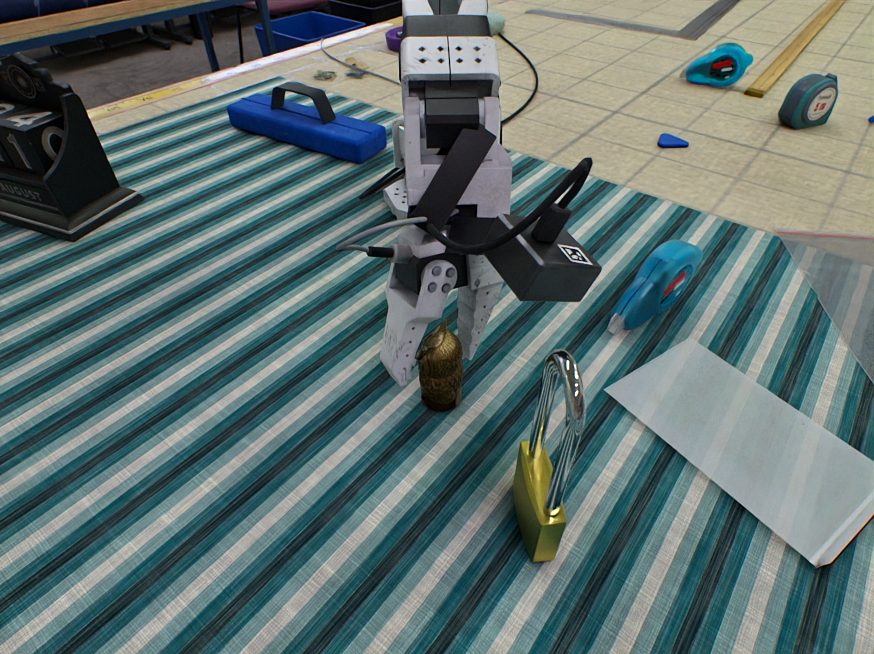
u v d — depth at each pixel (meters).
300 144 0.676
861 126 0.748
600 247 0.524
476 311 0.355
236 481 0.334
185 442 0.355
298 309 0.453
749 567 0.297
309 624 0.274
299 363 0.408
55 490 0.328
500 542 0.307
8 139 0.499
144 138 0.699
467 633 0.272
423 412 0.374
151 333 0.431
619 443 0.357
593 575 0.293
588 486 0.333
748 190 0.612
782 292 0.475
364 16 2.899
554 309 0.456
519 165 0.651
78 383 0.391
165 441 0.355
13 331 0.431
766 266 0.504
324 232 0.540
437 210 0.294
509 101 0.807
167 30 4.076
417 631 0.272
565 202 0.243
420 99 0.303
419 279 0.314
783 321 0.447
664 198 0.597
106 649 0.265
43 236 0.531
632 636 0.271
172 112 0.763
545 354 0.417
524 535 0.303
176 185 0.608
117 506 0.321
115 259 0.504
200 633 0.271
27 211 0.534
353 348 0.420
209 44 2.649
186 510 0.319
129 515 0.317
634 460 0.347
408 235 0.318
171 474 0.337
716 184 0.622
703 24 1.130
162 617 0.276
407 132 0.288
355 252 0.515
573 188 0.239
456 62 0.290
